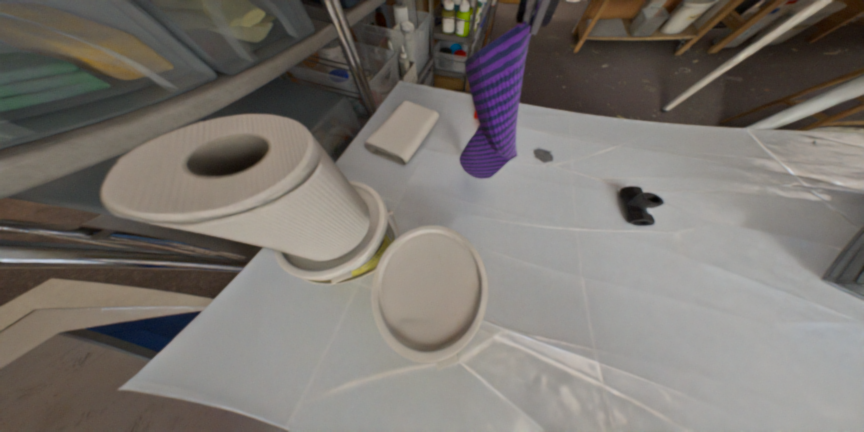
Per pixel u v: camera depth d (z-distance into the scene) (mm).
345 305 299
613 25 2495
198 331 288
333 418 244
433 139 504
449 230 238
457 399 251
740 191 433
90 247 292
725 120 1737
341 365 265
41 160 255
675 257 355
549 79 2178
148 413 290
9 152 252
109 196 113
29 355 326
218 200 112
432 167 452
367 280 317
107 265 304
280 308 298
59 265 281
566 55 2480
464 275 215
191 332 288
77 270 1069
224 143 139
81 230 509
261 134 141
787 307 328
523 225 377
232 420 280
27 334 955
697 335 300
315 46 467
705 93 1979
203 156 134
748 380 283
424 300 201
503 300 307
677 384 273
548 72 2260
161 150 130
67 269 1073
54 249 275
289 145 136
